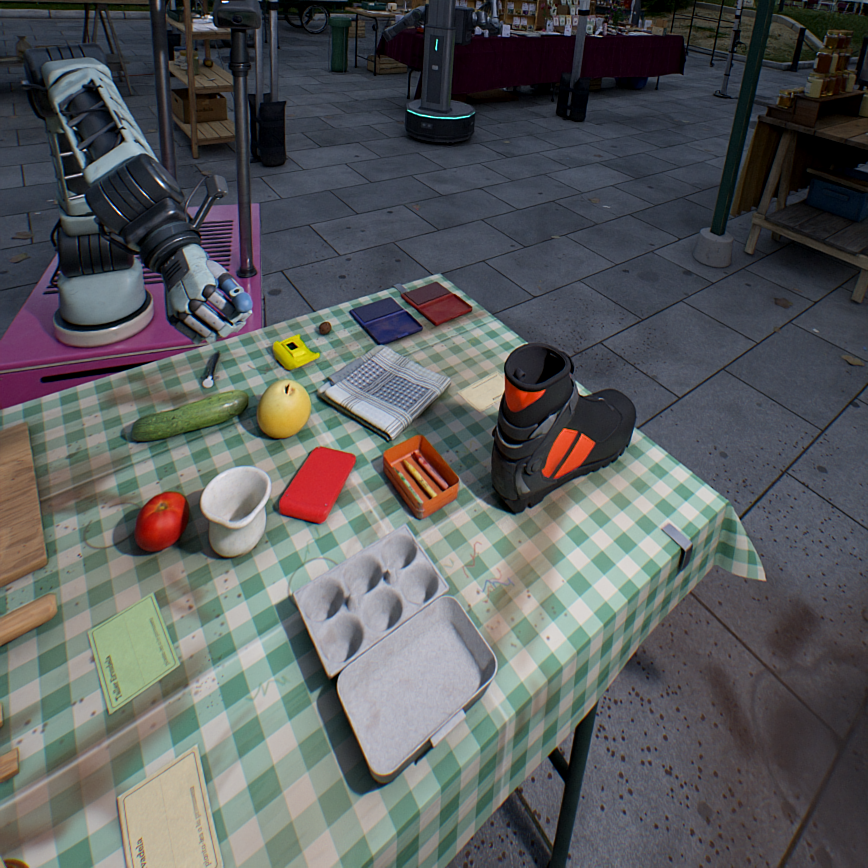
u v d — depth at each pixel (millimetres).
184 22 4123
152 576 725
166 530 737
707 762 1171
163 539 735
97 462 870
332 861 516
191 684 626
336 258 2925
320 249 2995
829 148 4032
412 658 664
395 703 624
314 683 636
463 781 590
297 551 771
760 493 1799
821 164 4073
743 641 1390
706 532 877
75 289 1233
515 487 831
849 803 1133
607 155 4962
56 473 847
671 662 1332
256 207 1969
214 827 527
